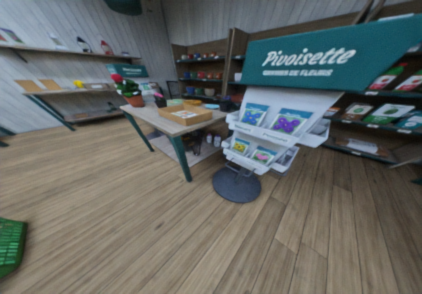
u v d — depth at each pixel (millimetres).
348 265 581
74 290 504
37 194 898
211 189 958
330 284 527
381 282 535
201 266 572
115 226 717
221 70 2048
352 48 177
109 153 1372
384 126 1046
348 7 974
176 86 3128
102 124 2152
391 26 149
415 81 858
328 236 686
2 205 820
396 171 1171
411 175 1125
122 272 551
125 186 972
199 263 581
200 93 2464
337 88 213
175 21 2040
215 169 1162
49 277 535
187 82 2690
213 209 815
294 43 212
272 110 330
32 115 1772
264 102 331
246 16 1412
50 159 1263
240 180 1014
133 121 1024
